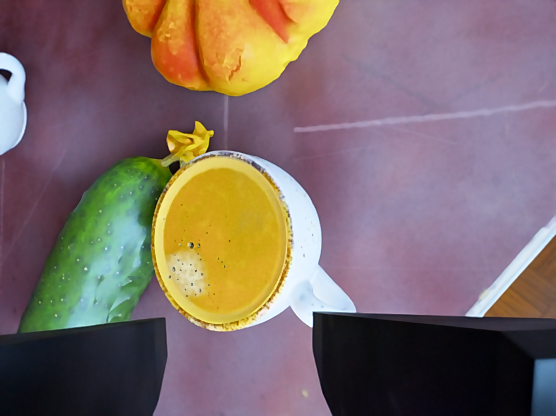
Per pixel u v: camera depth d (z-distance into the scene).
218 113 0.241
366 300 0.198
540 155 0.169
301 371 0.212
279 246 0.169
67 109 0.300
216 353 0.235
